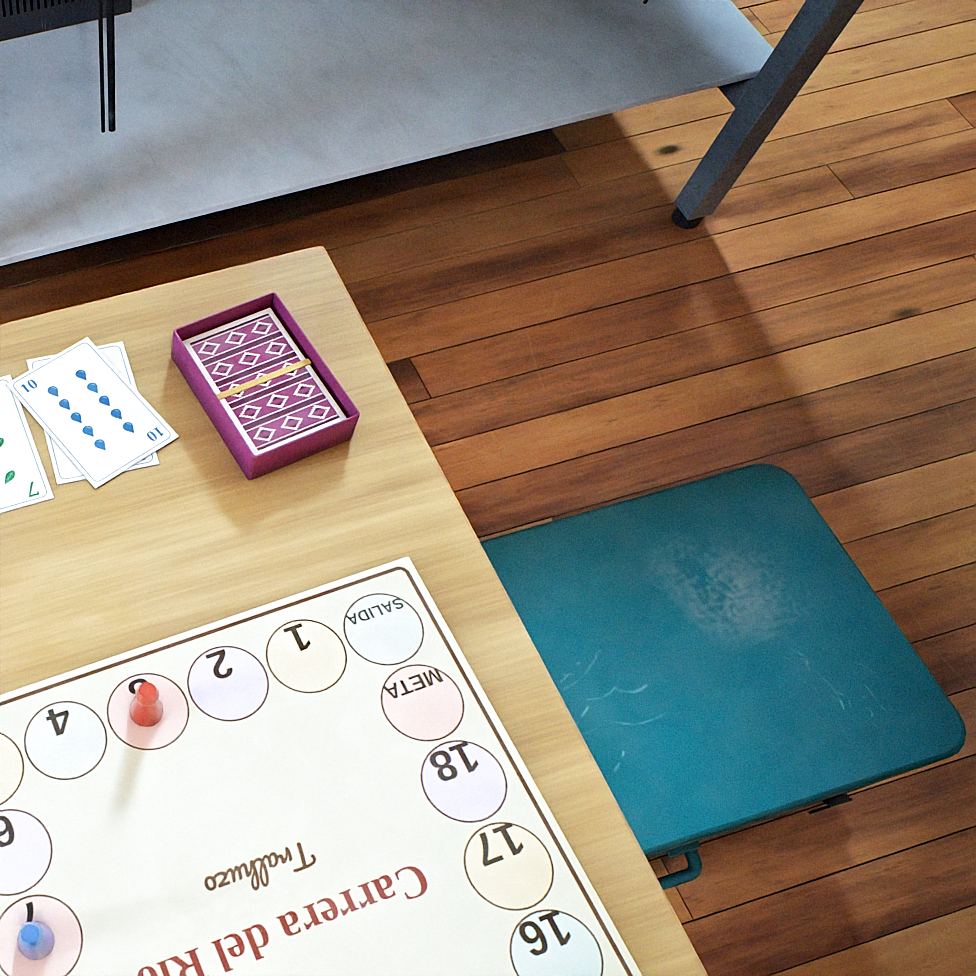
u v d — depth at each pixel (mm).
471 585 476
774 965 1053
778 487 1004
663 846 863
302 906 415
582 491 1288
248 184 1193
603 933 409
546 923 411
